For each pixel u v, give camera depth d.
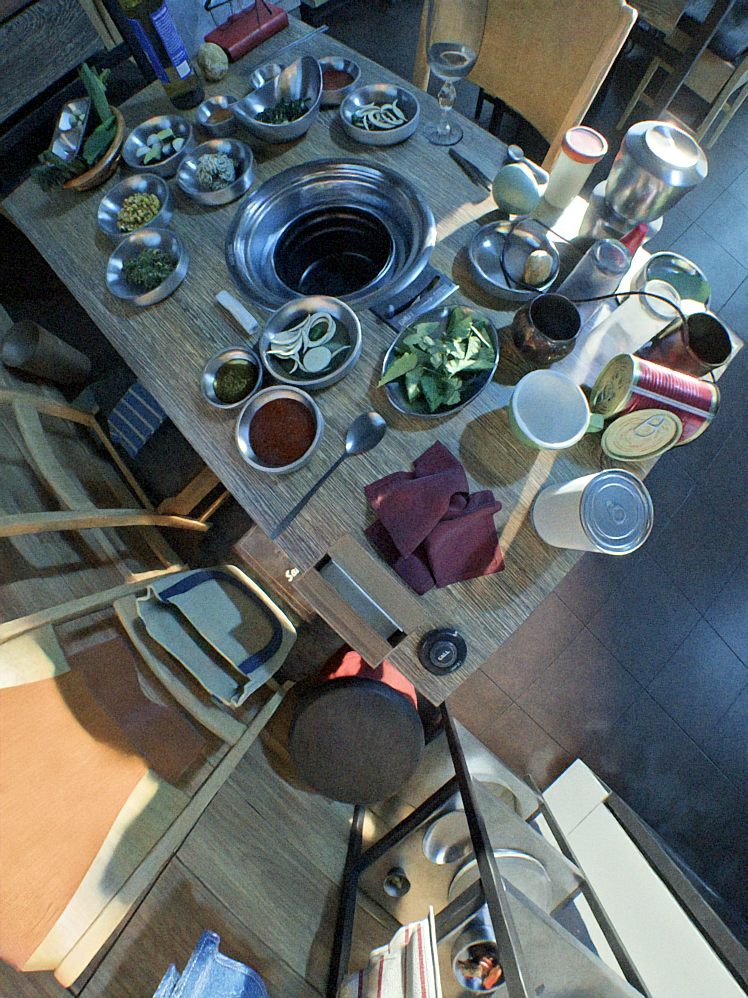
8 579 0.550
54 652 0.388
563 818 0.829
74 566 0.714
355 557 0.299
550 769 0.987
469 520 0.340
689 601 1.042
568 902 0.605
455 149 0.423
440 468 0.359
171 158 0.398
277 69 0.427
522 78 0.452
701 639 1.026
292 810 0.673
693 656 1.020
